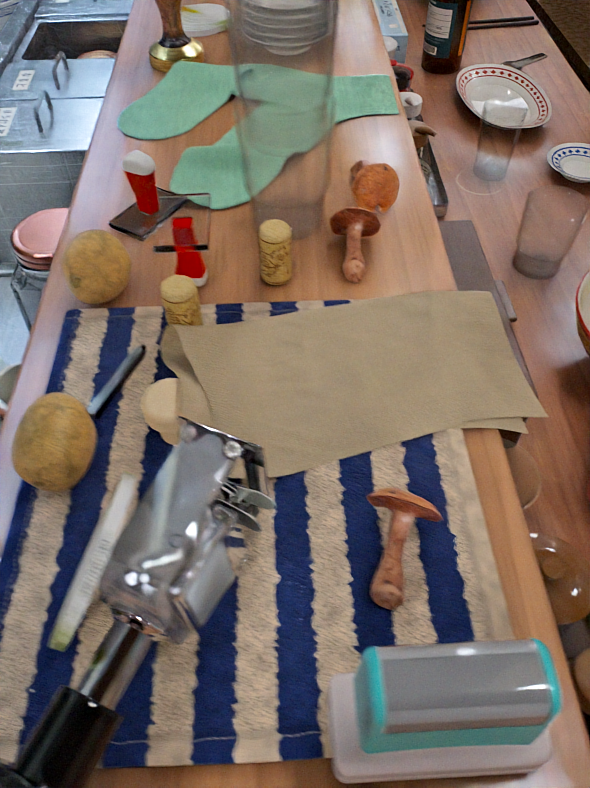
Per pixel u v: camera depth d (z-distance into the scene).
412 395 0.390
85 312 0.444
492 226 0.879
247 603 0.313
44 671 0.294
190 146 0.586
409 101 0.871
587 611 0.473
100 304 0.454
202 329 0.397
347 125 0.606
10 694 0.288
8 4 1.231
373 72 0.674
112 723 0.248
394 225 0.507
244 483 0.356
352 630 0.304
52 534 0.338
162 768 0.272
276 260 0.444
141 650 0.266
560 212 0.897
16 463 0.326
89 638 0.303
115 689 0.256
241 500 0.302
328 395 0.391
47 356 0.423
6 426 0.387
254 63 0.690
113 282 0.431
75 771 0.236
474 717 0.214
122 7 1.026
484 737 0.232
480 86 1.120
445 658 0.222
